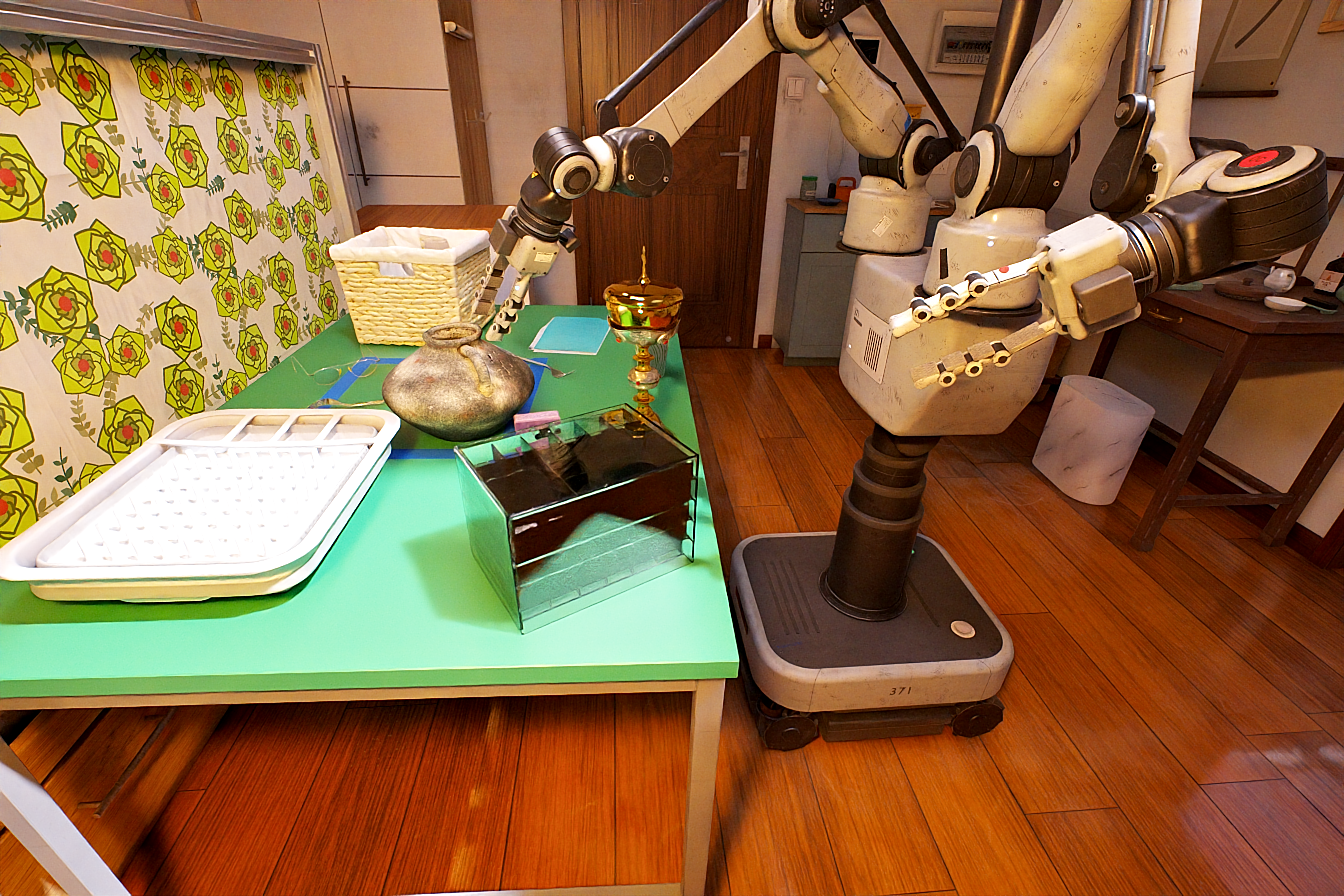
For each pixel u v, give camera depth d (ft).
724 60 2.804
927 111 9.791
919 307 1.752
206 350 3.421
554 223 2.658
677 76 9.280
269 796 3.957
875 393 3.506
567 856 3.688
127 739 3.496
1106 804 4.050
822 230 9.461
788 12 2.699
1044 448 7.701
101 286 2.750
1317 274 6.270
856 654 4.077
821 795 4.055
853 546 4.199
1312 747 4.458
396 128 7.549
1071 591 5.855
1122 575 6.079
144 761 3.616
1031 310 2.722
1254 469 6.932
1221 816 3.999
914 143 3.442
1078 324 1.675
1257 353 5.395
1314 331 5.183
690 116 2.825
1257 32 6.796
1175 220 1.518
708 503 2.794
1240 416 7.077
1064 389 7.337
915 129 3.444
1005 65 2.895
